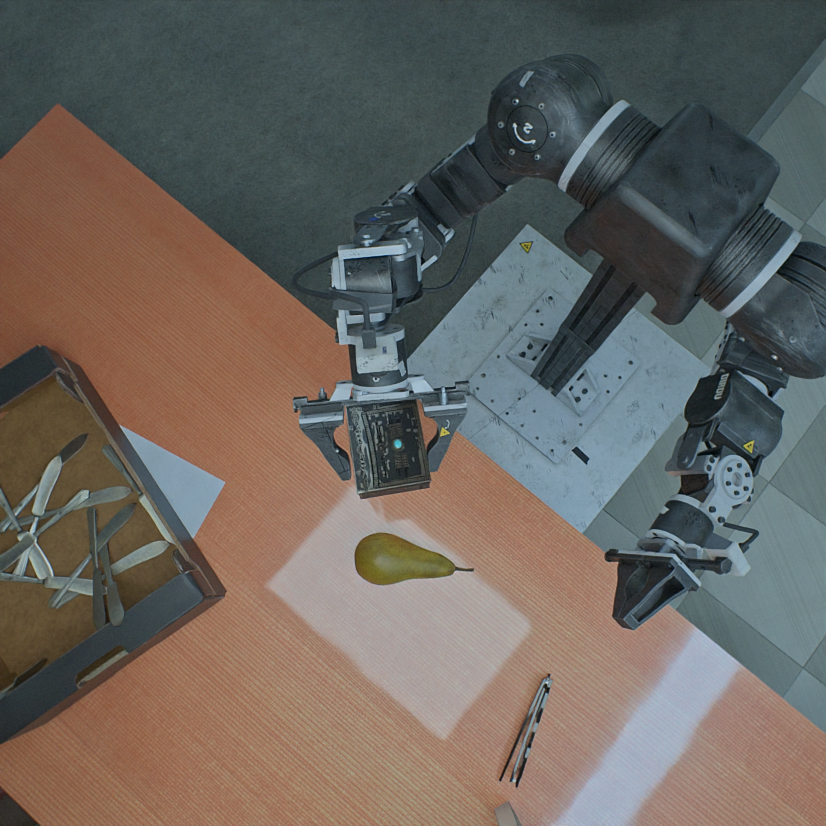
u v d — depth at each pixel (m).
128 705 1.039
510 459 1.402
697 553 0.778
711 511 0.804
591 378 1.373
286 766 1.026
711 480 0.823
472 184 0.813
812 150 2.028
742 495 0.829
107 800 1.017
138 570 1.064
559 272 1.466
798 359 0.690
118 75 2.057
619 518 1.855
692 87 2.059
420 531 1.082
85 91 2.049
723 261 0.697
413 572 1.018
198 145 2.022
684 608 1.818
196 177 2.006
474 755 1.029
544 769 1.027
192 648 1.052
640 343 1.442
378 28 2.086
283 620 1.059
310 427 0.754
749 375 0.890
